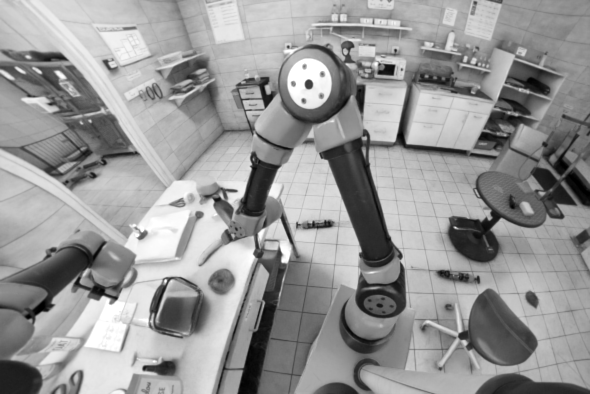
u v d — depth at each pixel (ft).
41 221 3.173
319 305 4.642
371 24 5.972
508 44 5.483
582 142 8.323
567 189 7.643
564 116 2.544
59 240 3.493
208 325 2.003
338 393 1.453
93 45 3.629
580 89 6.372
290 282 5.003
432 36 6.411
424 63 6.806
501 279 4.964
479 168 8.274
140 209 6.646
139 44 4.681
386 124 8.218
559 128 8.139
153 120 6.047
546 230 6.040
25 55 5.588
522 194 4.272
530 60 5.359
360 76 7.400
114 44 4.013
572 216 6.499
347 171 1.083
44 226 3.221
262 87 7.449
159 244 2.502
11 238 2.837
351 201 1.177
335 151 1.020
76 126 7.845
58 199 3.439
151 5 4.694
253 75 8.152
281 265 4.463
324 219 6.335
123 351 1.709
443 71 6.849
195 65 7.468
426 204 6.782
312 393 1.586
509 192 4.301
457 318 4.051
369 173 1.134
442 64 7.192
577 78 6.085
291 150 1.201
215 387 1.658
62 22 3.185
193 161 8.442
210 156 8.795
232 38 6.835
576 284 4.652
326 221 6.031
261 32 6.732
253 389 2.939
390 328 1.687
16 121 7.989
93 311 1.942
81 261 0.890
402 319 2.005
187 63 6.991
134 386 1.145
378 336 1.670
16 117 7.983
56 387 1.411
